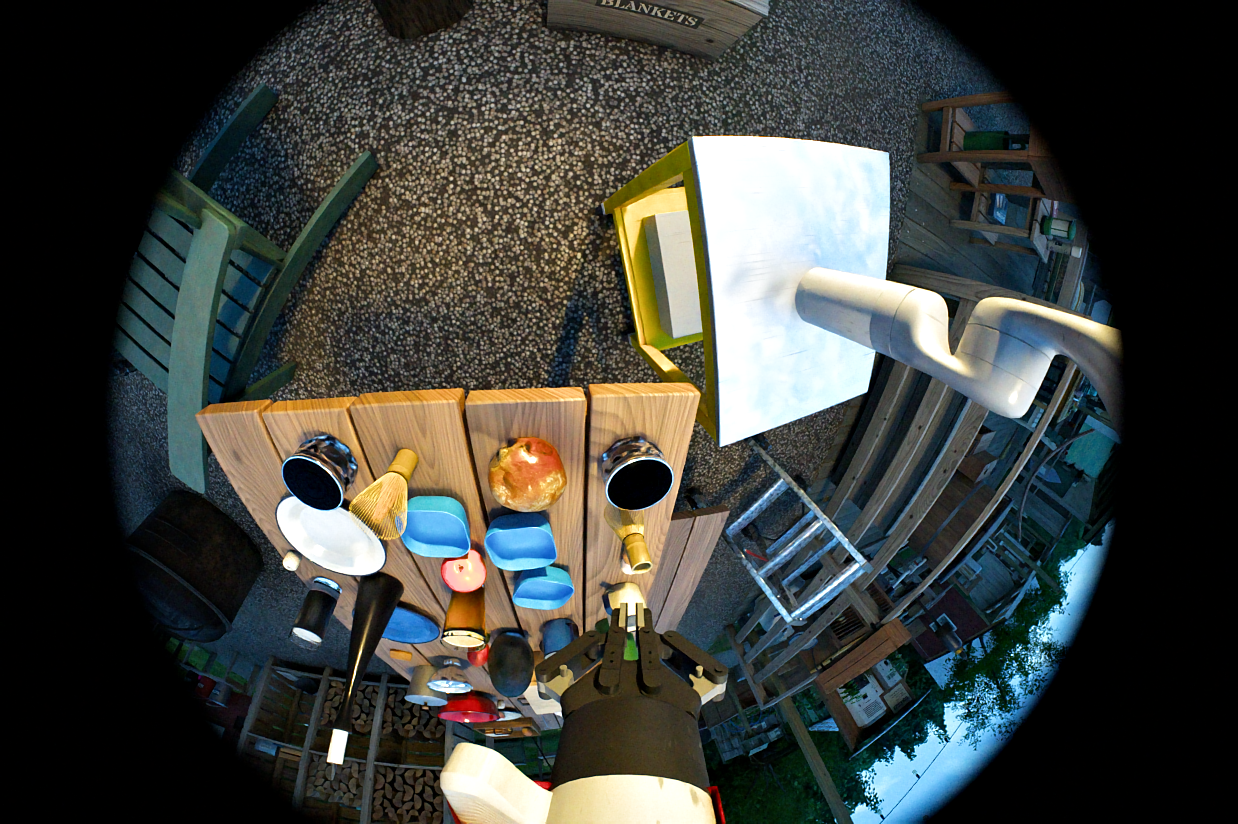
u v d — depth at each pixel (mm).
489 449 378
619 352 1150
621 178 852
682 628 2612
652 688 142
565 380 1158
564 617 625
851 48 646
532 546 465
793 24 601
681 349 1197
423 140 662
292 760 1238
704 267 393
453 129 669
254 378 826
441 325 957
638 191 517
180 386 334
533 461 349
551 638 577
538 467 350
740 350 445
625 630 213
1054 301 994
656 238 699
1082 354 88
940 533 2418
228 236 273
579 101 704
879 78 714
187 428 374
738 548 1308
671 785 74
